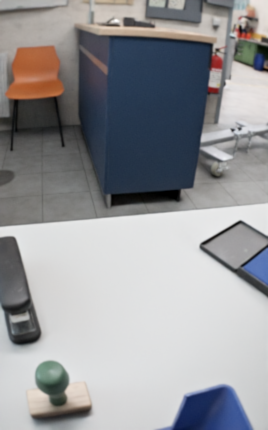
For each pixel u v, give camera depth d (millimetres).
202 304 386
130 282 414
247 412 262
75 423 251
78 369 302
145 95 1571
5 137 2790
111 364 311
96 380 293
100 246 470
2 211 1814
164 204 1975
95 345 329
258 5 9102
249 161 2630
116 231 502
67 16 2509
